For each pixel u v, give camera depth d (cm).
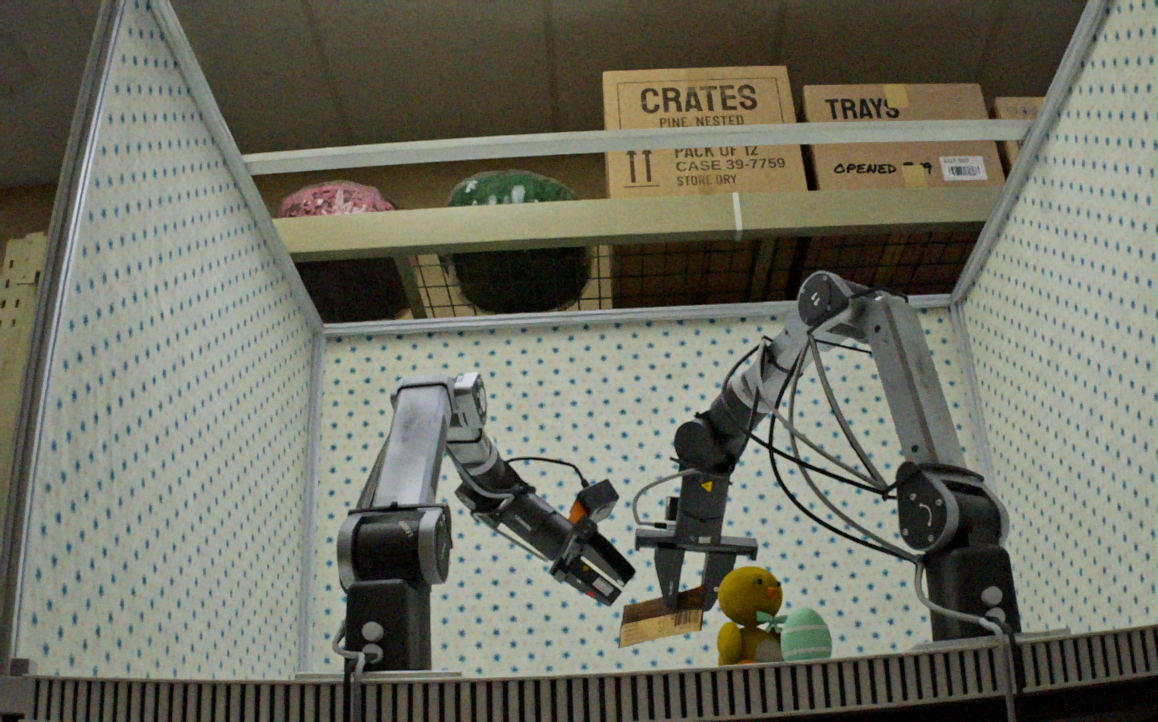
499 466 148.0
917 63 318.5
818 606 203.1
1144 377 144.9
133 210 136.5
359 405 223.2
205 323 162.6
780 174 250.0
